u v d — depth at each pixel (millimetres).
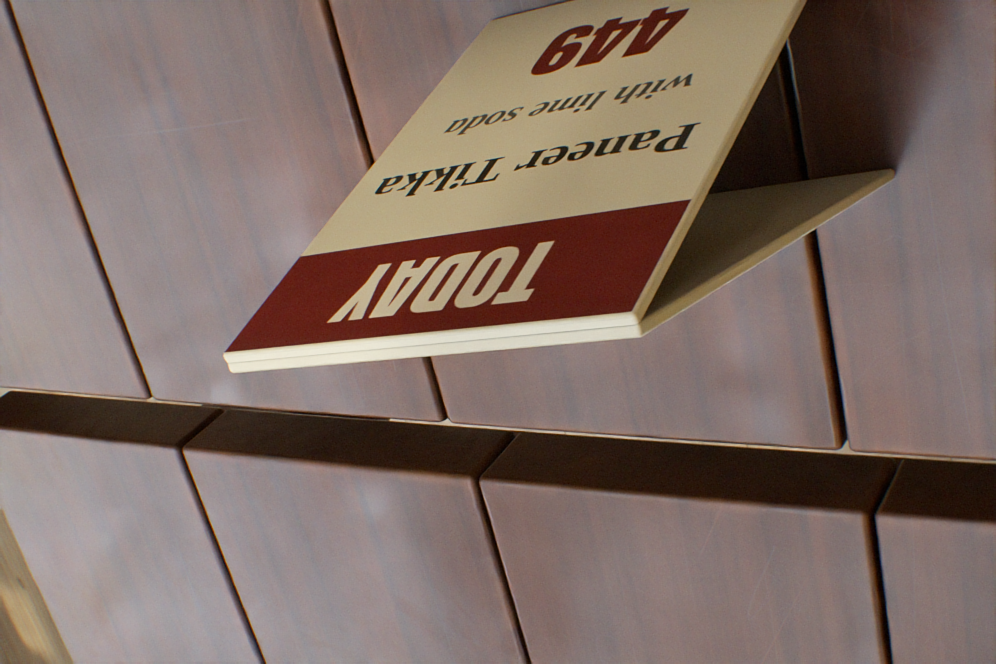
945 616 421
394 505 515
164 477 574
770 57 305
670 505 452
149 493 584
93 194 512
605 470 473
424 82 419
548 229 286
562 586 493
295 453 533
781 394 412
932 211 362
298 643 585
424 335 275
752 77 300
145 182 496
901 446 400
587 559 481
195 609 610
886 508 417
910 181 361
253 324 310
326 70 434
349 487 522
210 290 507
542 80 347
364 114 435
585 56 347
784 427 417
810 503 429
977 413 383
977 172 351
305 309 305
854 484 432
